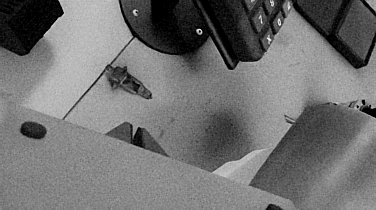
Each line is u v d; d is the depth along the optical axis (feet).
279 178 0.677
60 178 0.223
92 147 0.286
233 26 0.821
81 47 0.957
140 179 0.270
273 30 0.900
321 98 1.318
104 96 0.953
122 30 1.023
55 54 0.921
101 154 0.281
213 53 1.148
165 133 1.006
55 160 0.241
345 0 1.482
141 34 1.025
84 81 0.938
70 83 0.921
